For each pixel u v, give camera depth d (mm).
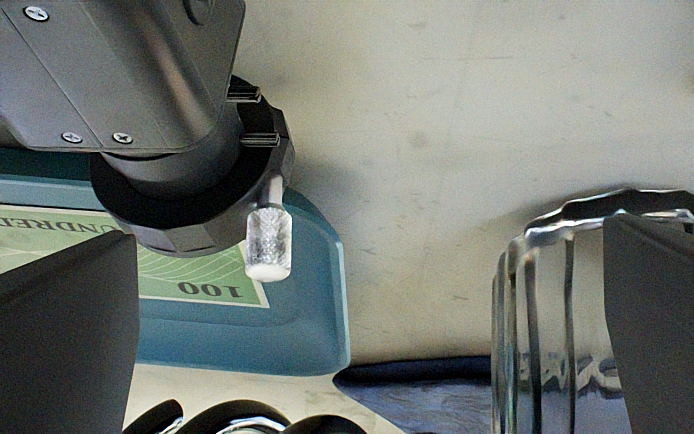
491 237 265
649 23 178
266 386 416
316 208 241
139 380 423
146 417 377
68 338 76
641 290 87
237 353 342
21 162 226
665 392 81
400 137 221
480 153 225
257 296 306
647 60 188
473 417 397
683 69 189
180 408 387
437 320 327
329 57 195
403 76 199
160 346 342
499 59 191
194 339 340
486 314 318
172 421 382
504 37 185
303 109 213
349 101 209
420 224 261
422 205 251
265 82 205
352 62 196
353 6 180
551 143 218
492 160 227
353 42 190
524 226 257
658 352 83
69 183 220
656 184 231
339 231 269
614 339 97
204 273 292
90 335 81
